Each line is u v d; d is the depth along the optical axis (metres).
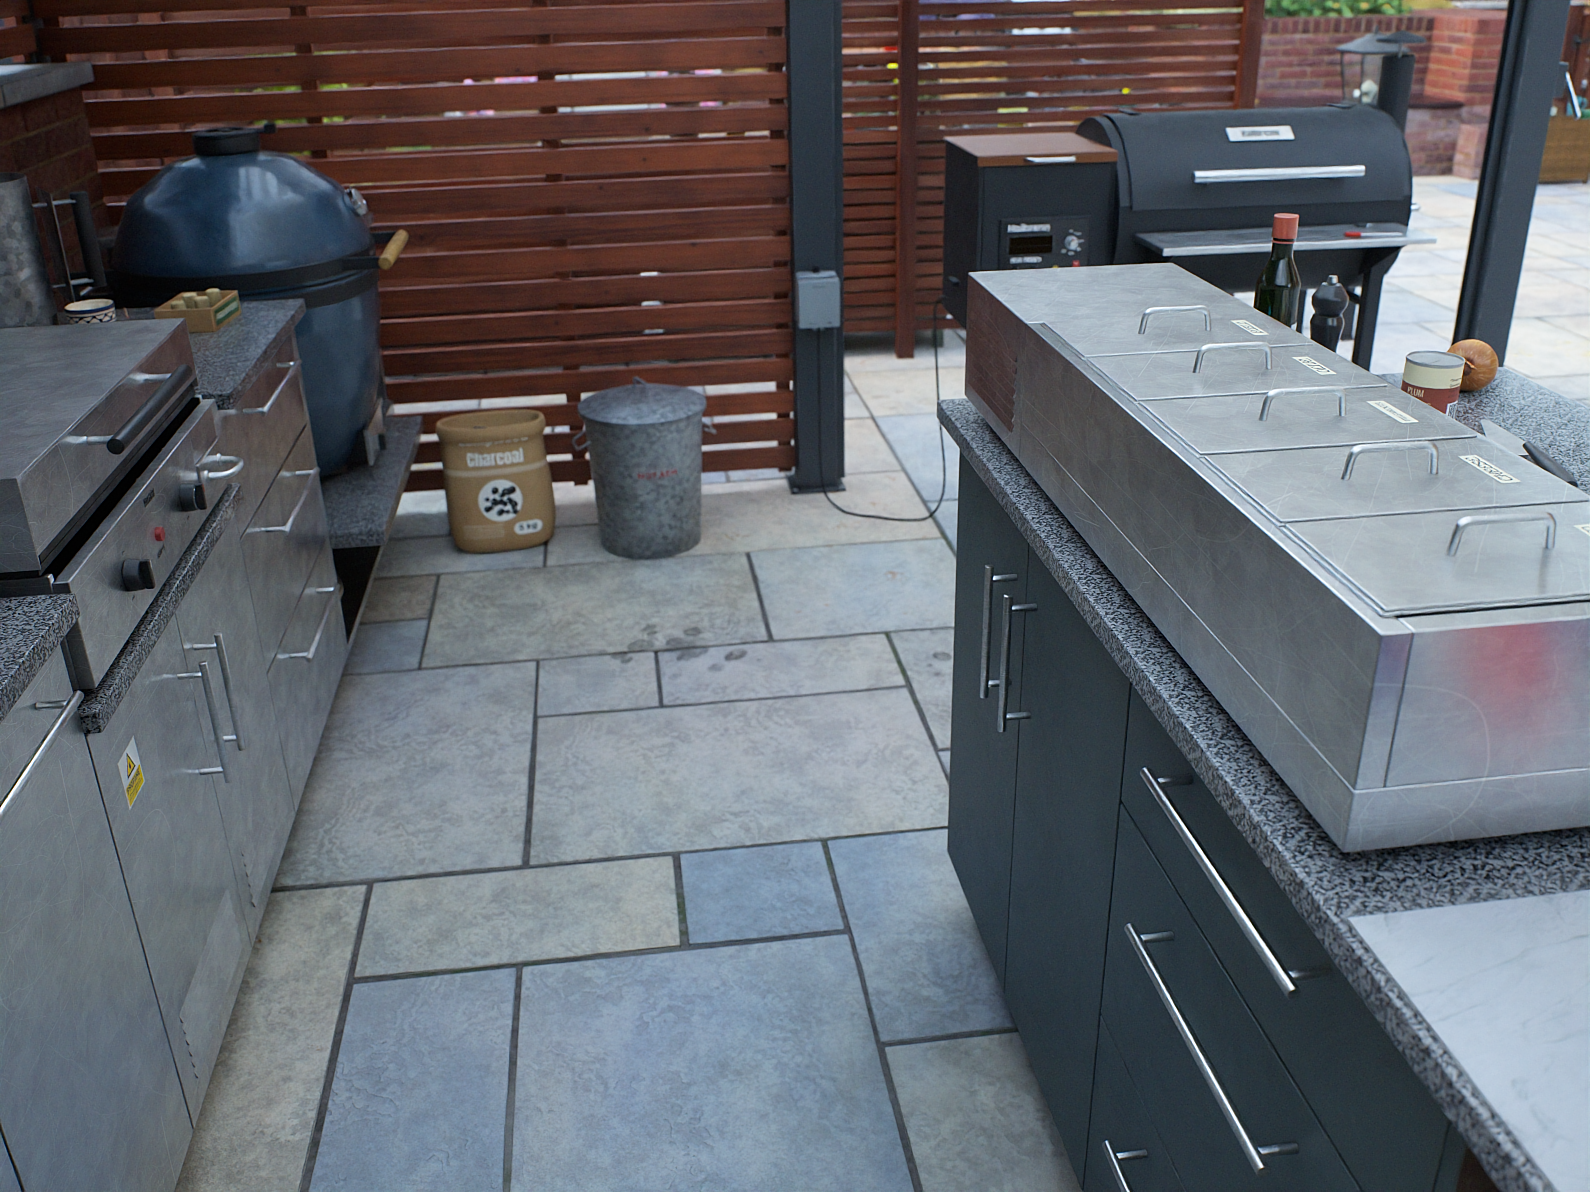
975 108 5.394
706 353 4.220
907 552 3.943
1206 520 1.262
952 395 5.265
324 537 3.061
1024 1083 2.118
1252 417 1.393
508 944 2.438
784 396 4.307
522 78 10.117
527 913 2.516
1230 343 1.528
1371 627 0.990
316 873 2.635
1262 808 1.147
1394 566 1.064
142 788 1.836
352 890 2.587
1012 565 1.918
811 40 3.844
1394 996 0.941
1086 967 1.717
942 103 5.371
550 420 4.242
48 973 1.505
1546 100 4.181
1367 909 1.026
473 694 3.253
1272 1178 1.219
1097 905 1.656
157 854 1.872
